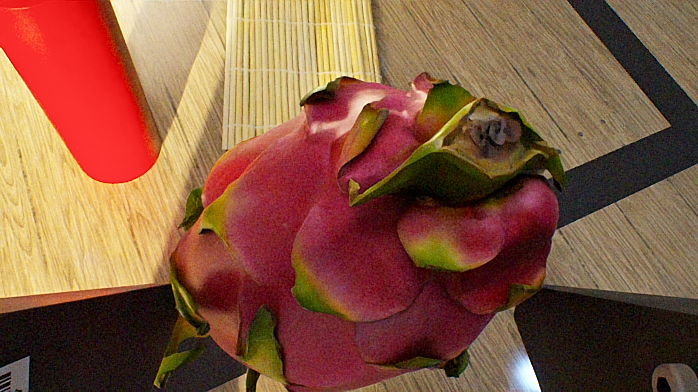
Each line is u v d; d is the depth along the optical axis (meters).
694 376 0.064
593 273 0.354
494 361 0.320
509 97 0.418
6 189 0.341
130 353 0.105
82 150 0.312
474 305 0.097
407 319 0.099
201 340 0.309
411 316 0.098
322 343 0.109
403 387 0.308
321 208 0.099
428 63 0.427
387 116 0.099
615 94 0.431
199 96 0.390
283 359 0.115
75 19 0.234
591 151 0.402
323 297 0.096
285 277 0.106
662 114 0.426
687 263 0.365
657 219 0.379
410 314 0.098
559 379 0.106
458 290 0.094
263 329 0.108
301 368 0.116
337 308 0.096
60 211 0.338
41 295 0.093
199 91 0.392
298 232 0.098
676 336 0.068
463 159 0.077
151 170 0.358
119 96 0.287
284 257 0.105
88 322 0.088
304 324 0.107
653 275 0.358
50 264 0.322
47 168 0.351
